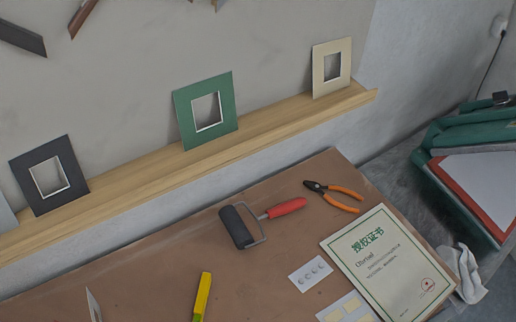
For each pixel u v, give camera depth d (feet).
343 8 2.262
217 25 1.842
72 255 2.468
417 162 4.155
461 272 3.177
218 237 2.797
